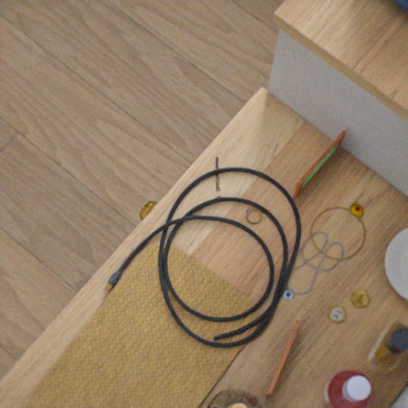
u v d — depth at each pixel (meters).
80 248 1.944
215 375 1.110
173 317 1.128
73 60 2.081
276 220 1.169
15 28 2.106
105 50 2.089
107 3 2.127
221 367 1.113
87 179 1.992
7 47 2.091
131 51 2.089
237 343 1.116
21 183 1.989
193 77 2.069
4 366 1.866
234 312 1.134
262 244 1.159
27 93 2.055
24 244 1.946
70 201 1.977
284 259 1.153
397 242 1.145
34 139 2.021
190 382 1.107
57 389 1.104
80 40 2.097
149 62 2.080
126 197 1.980
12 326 1.892
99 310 1.134
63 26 2.108
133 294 1.141
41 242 1.948
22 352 1.875
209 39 2.099
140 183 1.990
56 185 1.988
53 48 2.090
